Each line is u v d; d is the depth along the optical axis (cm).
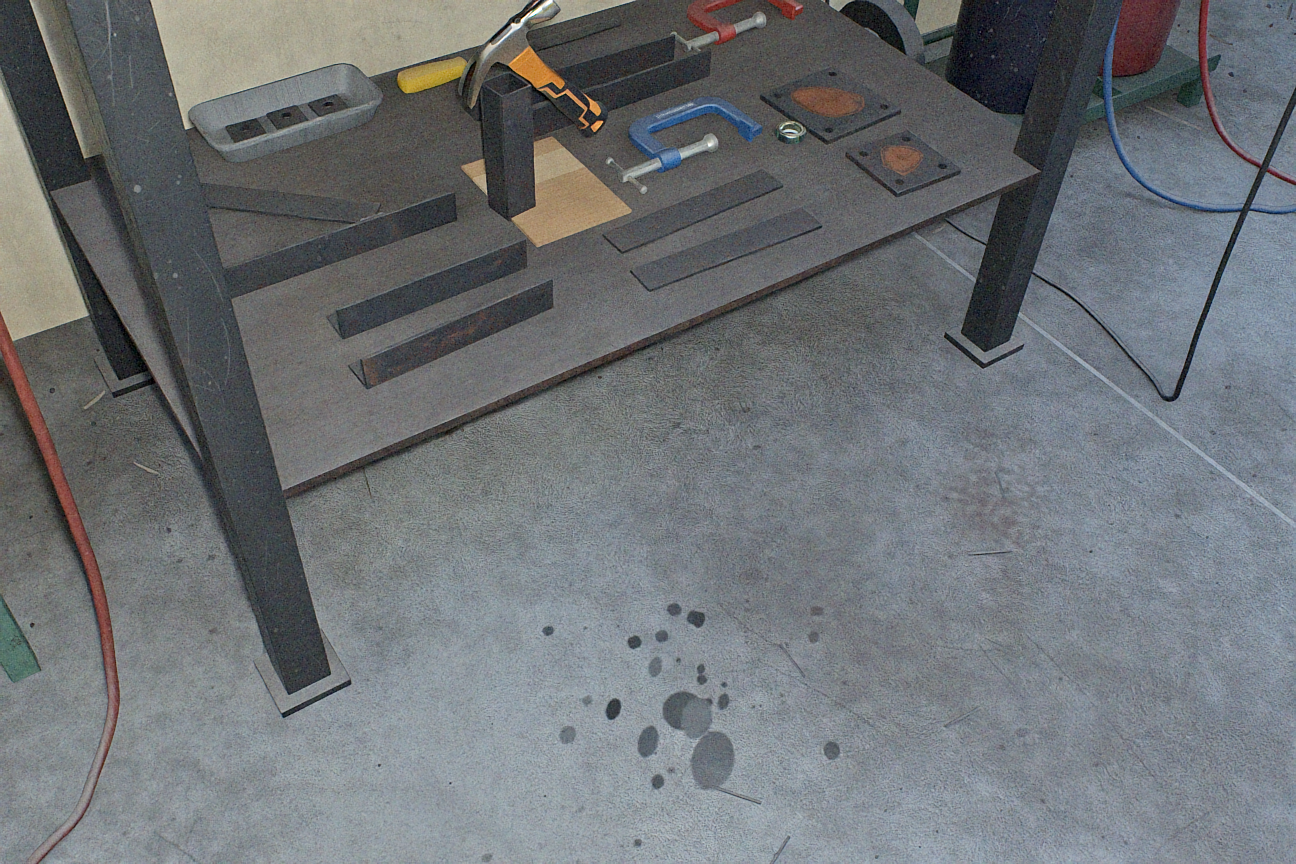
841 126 155.0
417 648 137.2
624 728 131.1
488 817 123.6
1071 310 181.6
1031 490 156.6
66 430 158.3
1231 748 131.8
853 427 163.3
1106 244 193.0
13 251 161.6
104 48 77.8
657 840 122.5
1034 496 155.9
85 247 134.7
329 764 127.1
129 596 140.8
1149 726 133.3
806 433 162.3
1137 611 144.0
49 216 161.4
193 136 150.2
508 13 181.8
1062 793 127.5
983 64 200.3
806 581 145.4
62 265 166.8
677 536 149.5
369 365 118.8
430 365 123.5
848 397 167.3
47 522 147.8
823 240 139.9
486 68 122.4
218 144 143.1
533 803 124.8
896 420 164.5
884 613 142.6
